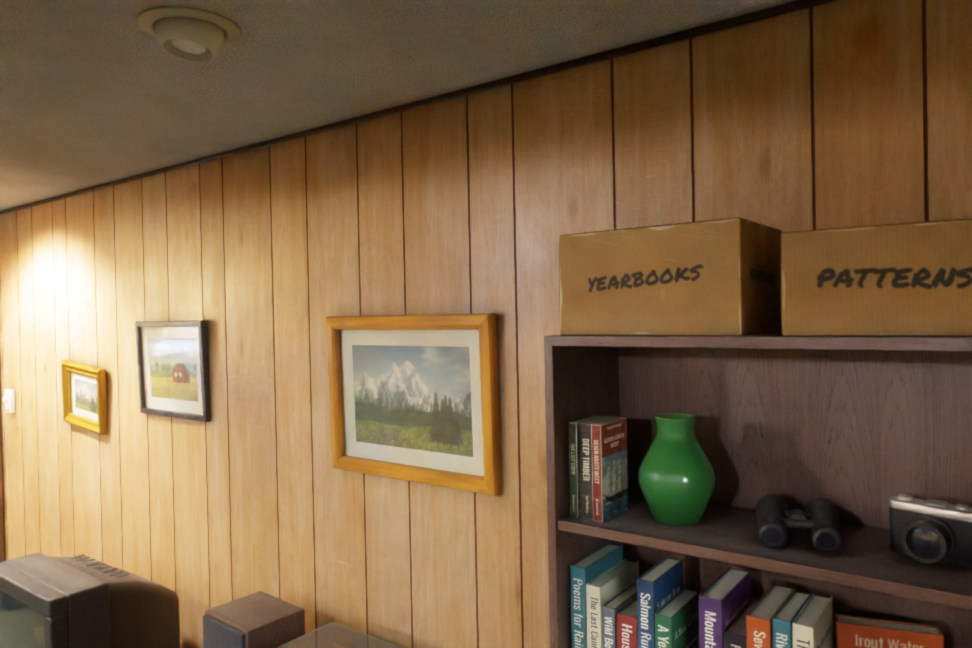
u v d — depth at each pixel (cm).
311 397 218.8
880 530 121.5
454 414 183.0
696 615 131.4
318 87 176.1
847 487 126.1
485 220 176.9
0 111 190.8
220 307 246.7
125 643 225.4
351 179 205.7
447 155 183.9
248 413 238.1
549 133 165.3
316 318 216.3
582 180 160.3
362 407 203.6
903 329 99.0
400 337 193.1
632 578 140.8
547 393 131.4
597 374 144.6
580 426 132.4
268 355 230.9
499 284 174.7
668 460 125.6
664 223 148.8
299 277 220.7
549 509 131.7
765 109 136.1
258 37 143.9
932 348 94.9
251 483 237.9
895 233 99.3
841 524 125.3
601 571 137.0
